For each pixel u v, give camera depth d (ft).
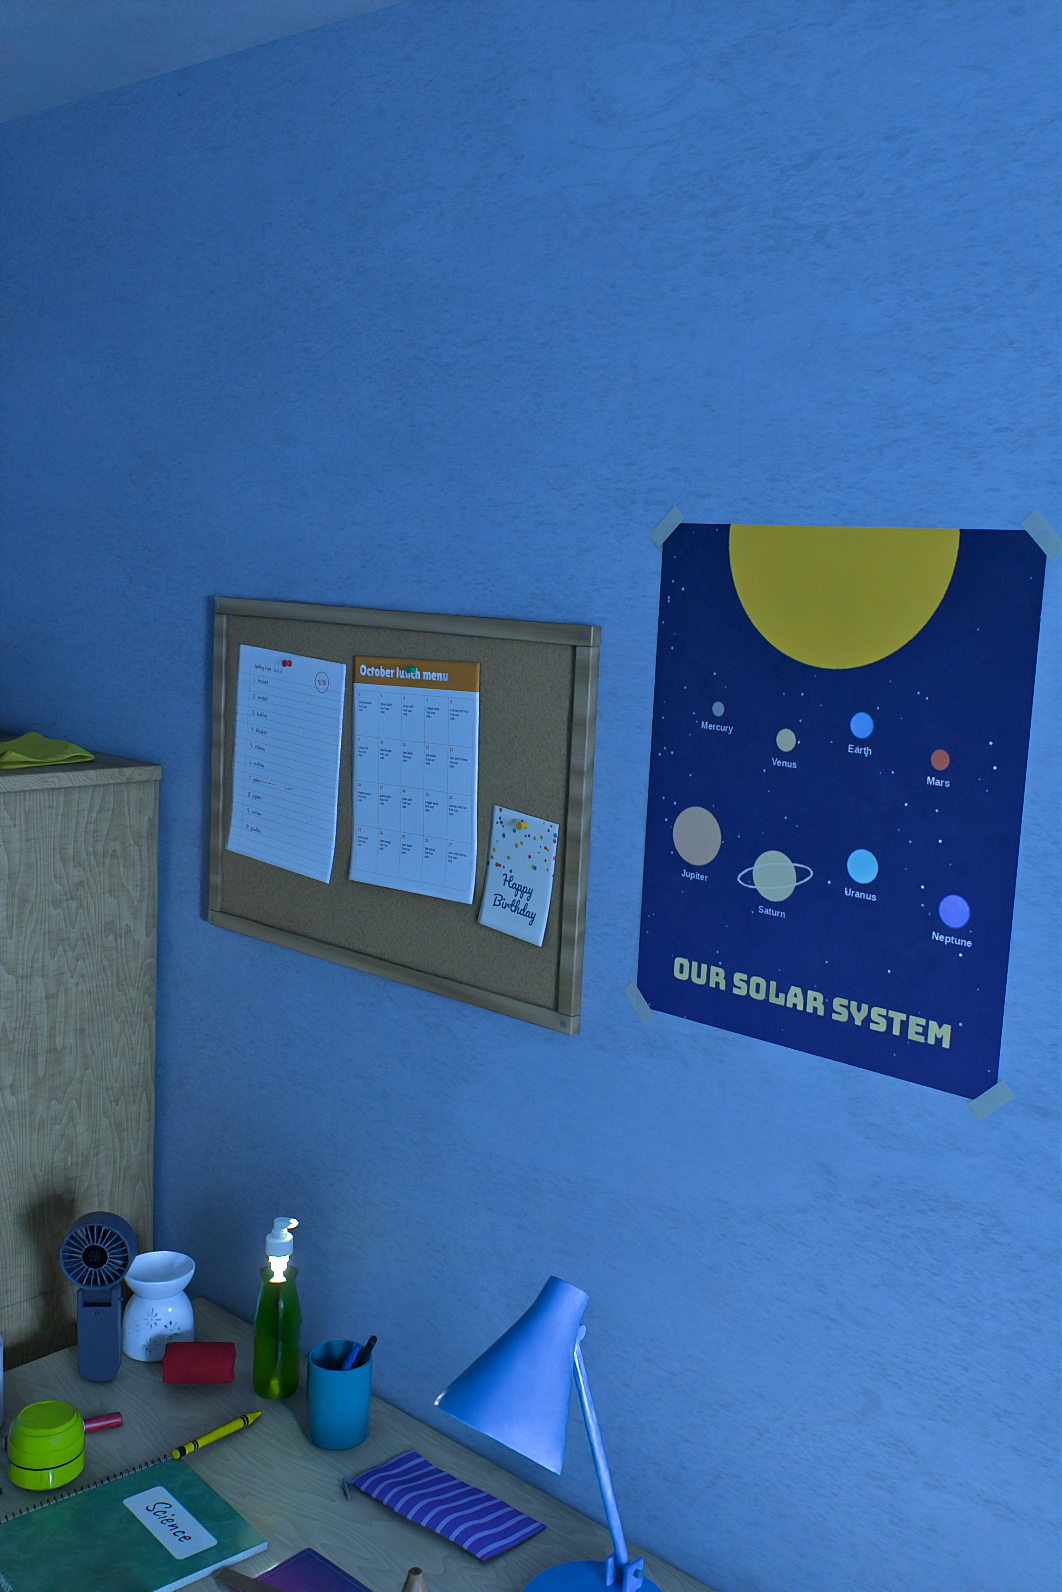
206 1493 5.624
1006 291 4.308
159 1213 7.470
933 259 4.446
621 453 5.252
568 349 5.374
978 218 4.347
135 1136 7.273
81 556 7.505
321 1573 5.259
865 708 4.697
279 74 6.279
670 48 4.998
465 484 5.752
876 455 4.613
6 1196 6.794
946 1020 4.592
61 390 7.515
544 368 5.453
